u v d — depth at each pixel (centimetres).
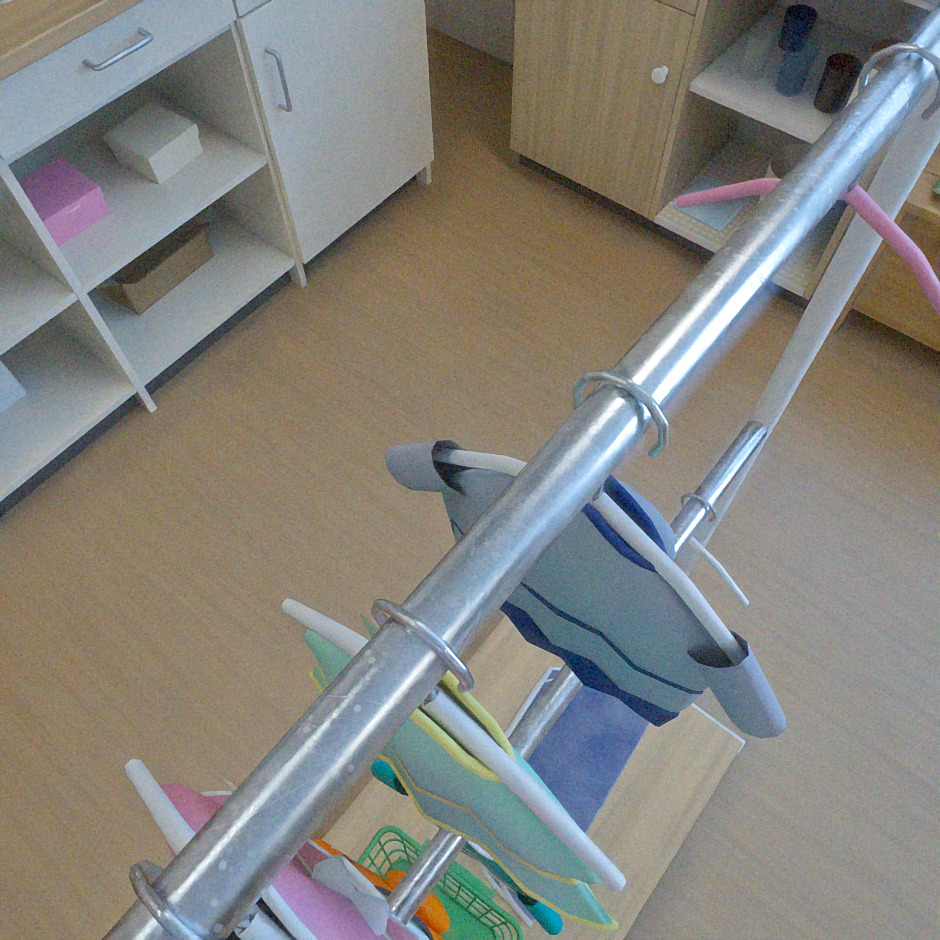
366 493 172.8
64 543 167.7
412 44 183.5
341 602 160.1
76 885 134.8
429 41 258.3
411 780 35.7
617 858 126.7
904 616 156.8
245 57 151.1
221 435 181.1
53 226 152.7
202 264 194.4
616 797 131.3
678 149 187.8
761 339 193.0
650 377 25.0
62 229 154.9
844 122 31.2
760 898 132.3
